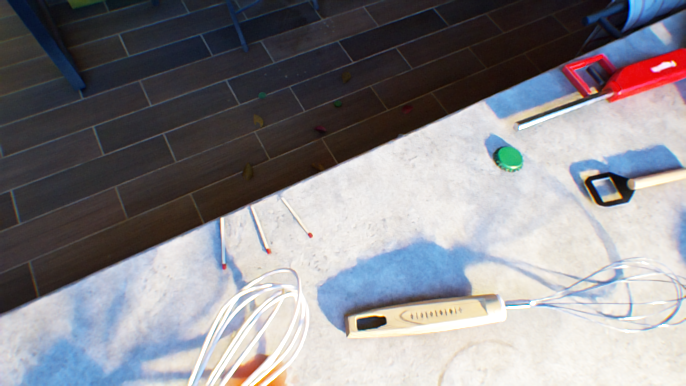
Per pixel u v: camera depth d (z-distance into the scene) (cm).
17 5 119.1
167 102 152.9
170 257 36.8
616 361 35.8
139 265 36.3
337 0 184.6
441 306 34.8
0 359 32.2
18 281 120.7
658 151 46.5
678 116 49.1
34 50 158.8
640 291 38.9
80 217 130.8
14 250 124.6
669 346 36.8
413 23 181.9
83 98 150.8
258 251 37.7
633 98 49.8
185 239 37.6
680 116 49.1
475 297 35.2
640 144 46.7
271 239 38.3
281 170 144.0
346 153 149.2
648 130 47.8
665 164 45.8
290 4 181.1
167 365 32.9
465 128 45.8
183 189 137.8
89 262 124.7
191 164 142.2
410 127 156.6
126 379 32.3
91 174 137.6
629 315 37.8
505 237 40.3
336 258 38.0
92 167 138.8
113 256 126.1
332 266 37.6
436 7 187.7
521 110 47.6
